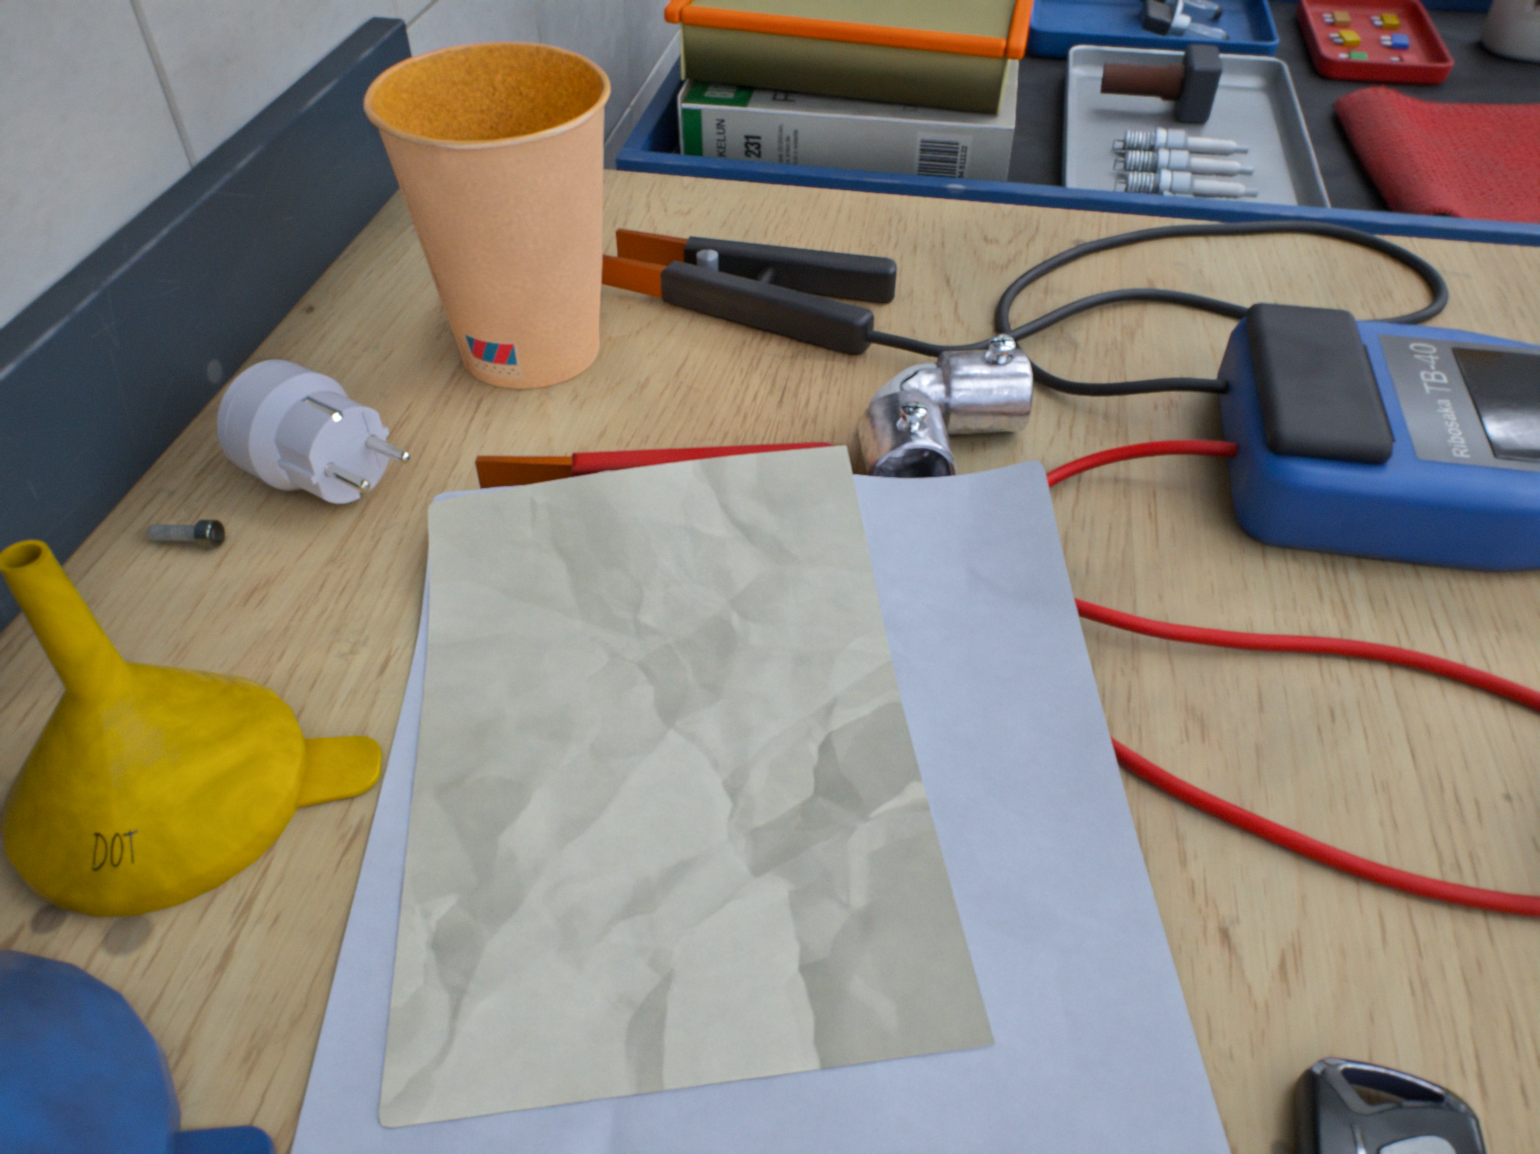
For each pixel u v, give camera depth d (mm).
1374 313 535
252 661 384
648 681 375
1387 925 318
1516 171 739
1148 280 555
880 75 687
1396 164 727
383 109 443
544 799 344
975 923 316
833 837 335
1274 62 844
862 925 315
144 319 440
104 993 292
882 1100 283
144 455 449
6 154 394
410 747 359
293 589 408
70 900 315
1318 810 344
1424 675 381
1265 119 814
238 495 444
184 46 472
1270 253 573
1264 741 362
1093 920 317
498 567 402
